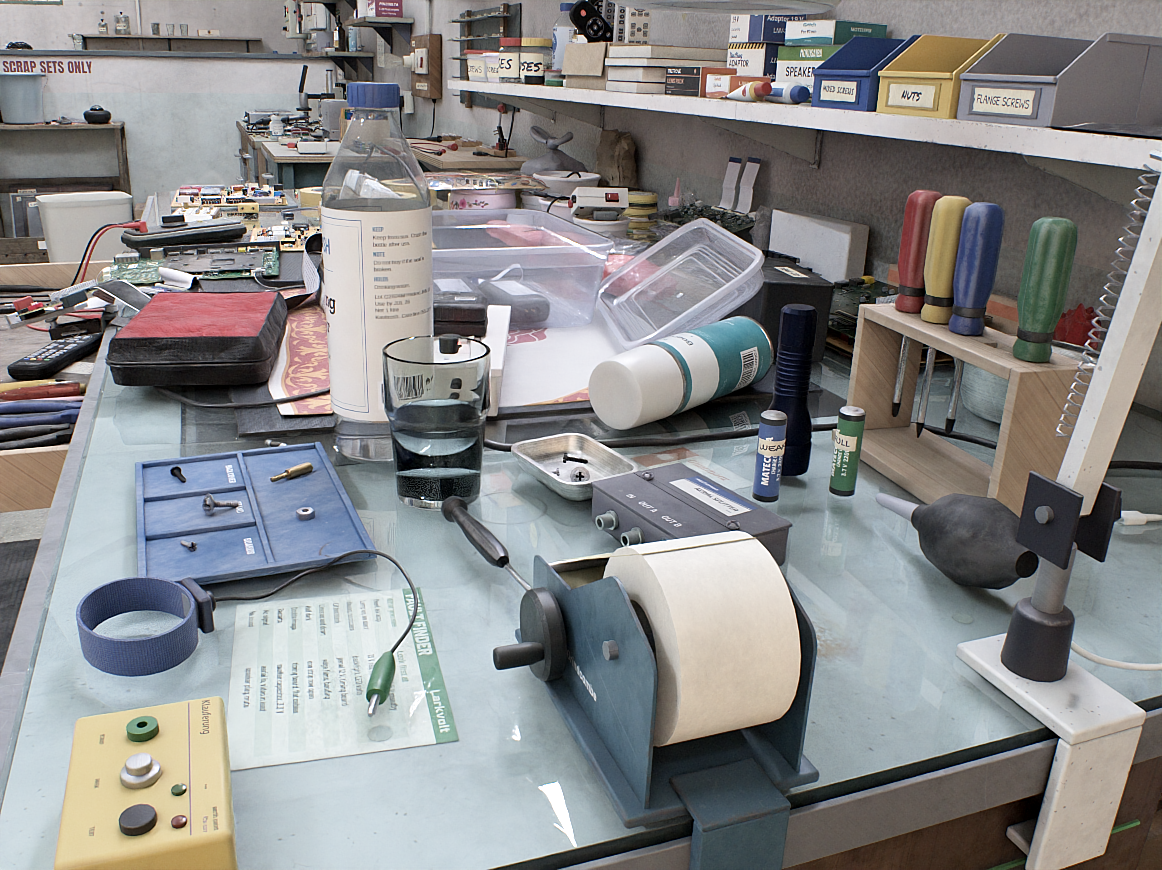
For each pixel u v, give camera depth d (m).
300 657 0.513
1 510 0.858
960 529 0.566
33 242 5.410
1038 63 0.862
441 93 3.498
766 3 0.665
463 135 3.279
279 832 0.395
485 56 2.230
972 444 0.853
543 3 2.436
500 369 0.817
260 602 0.565
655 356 0.814
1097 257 0.982
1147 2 0.896
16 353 1.281
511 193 1.885
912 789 0.429
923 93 0.886
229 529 0.620
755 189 1.588
